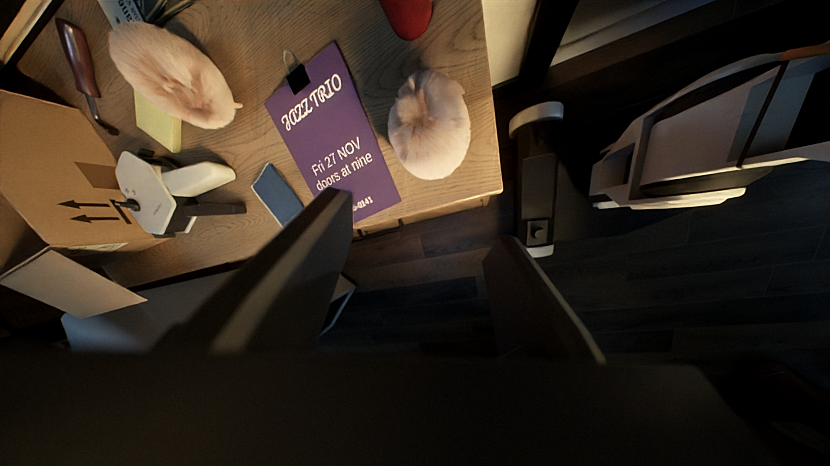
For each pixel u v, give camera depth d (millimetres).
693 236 859
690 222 843
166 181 332
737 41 648
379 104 254
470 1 203
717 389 1080
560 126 686
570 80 765
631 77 727
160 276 492
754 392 969
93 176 357
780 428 955
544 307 54
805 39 619
